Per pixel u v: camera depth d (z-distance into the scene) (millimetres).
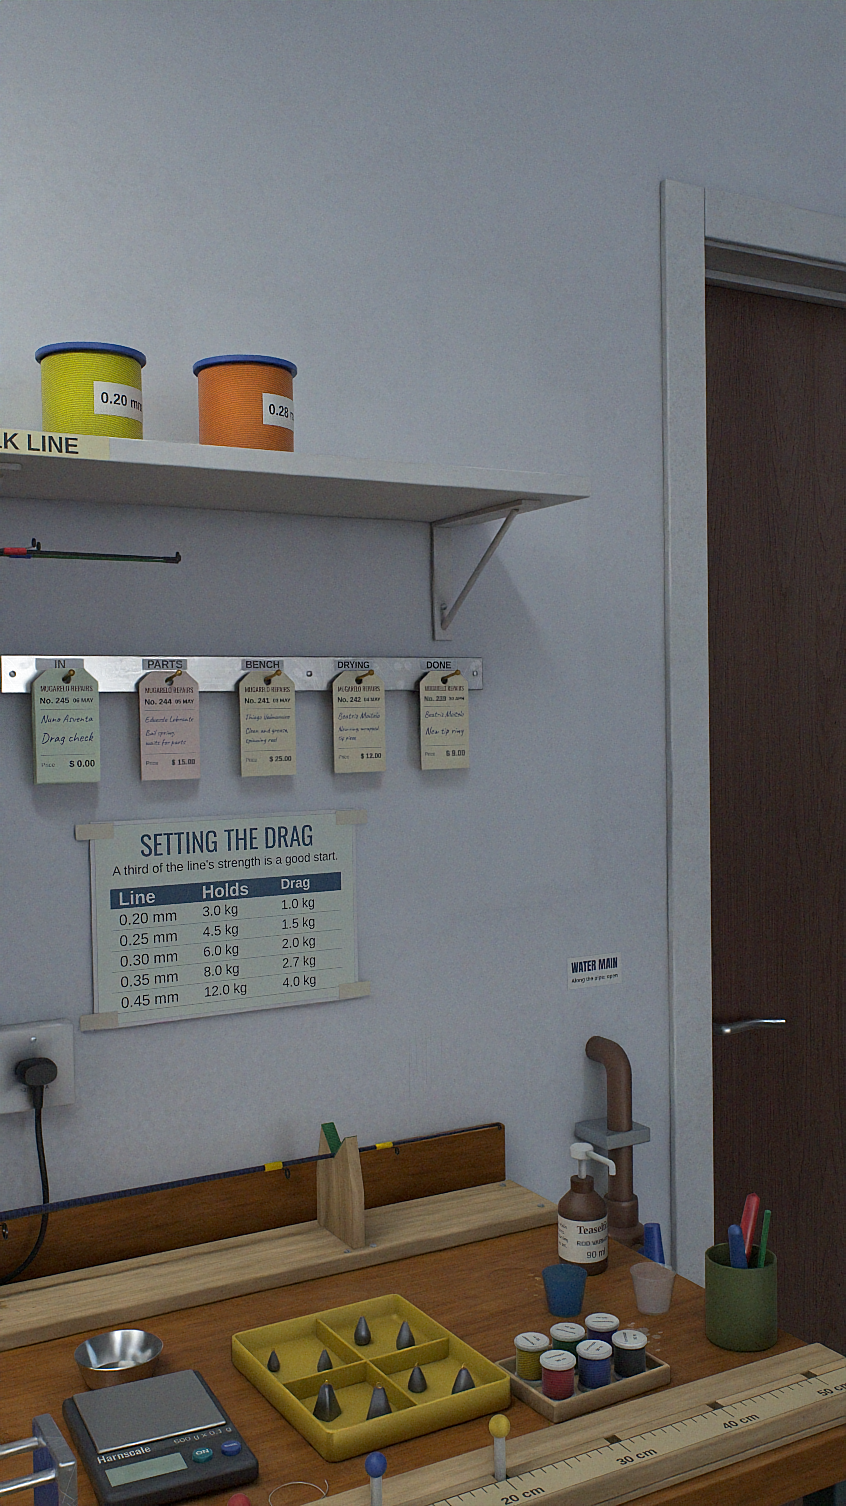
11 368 1423
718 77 1863
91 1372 1181
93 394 1297
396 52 1629
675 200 1816
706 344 2000
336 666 1588
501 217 1703
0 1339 1268
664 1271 1427
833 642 2131
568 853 1769
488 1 1688
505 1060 1728
